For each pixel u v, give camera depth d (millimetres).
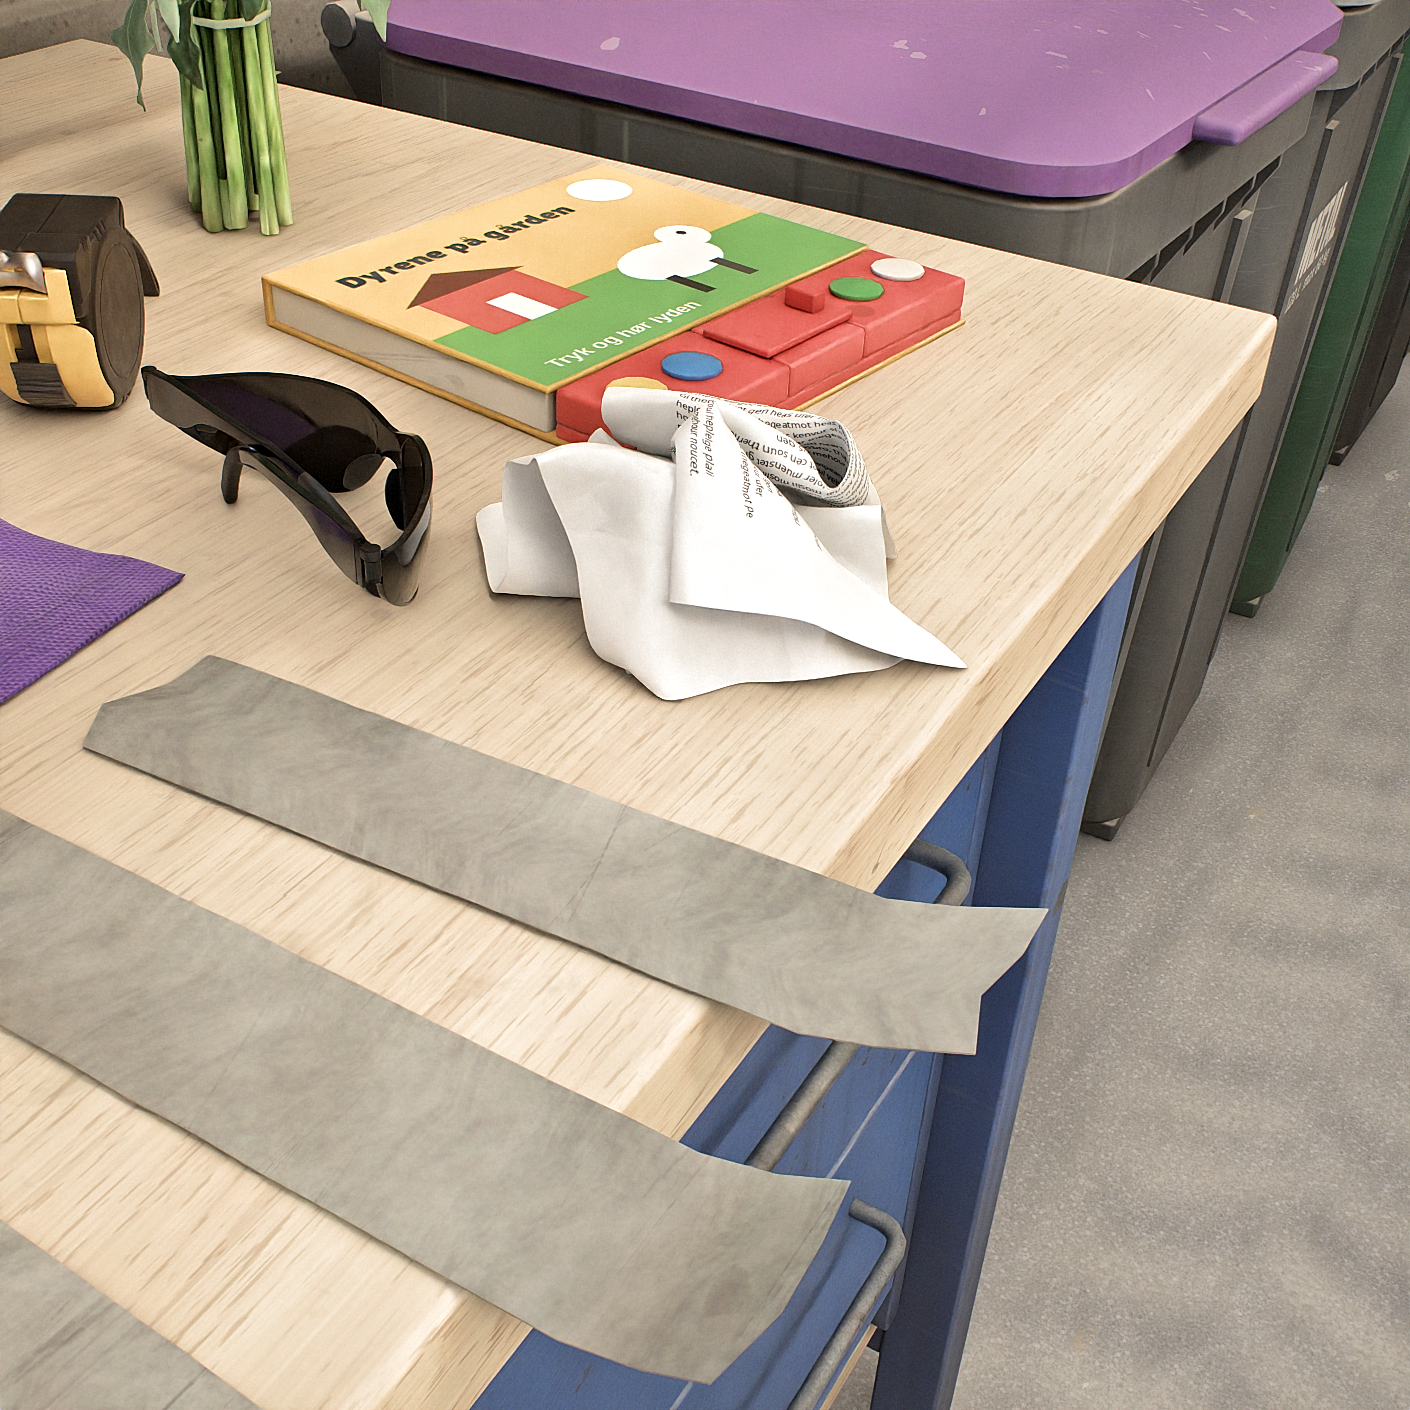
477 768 436
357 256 674
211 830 413
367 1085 347
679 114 901
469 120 985
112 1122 338
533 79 941
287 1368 295
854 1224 881
